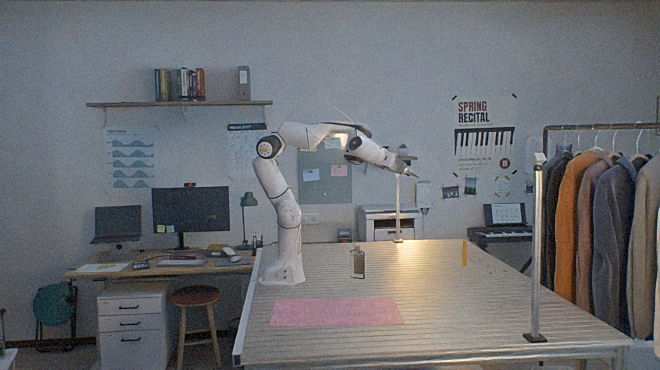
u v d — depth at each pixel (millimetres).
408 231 3872
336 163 4201
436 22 4183
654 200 1933
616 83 4363
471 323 1967
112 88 4006
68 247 4083
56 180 4030
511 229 4112
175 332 3928
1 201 4007
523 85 4294
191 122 4082
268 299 2306
